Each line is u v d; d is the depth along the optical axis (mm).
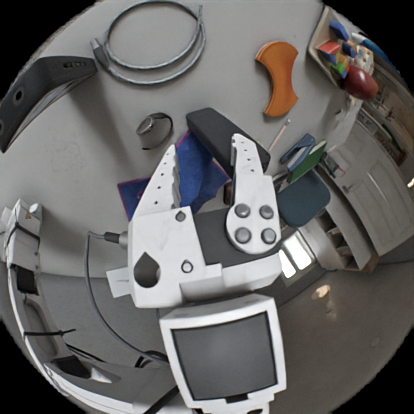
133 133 146
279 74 136
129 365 264
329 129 361
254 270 52
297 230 3292
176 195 86
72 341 162
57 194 131
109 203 212
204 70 116
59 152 98
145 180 216
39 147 71
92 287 396
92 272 375
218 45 90
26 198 87
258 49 101
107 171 166
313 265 2908
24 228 67
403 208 445
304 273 2902
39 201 111
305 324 1474
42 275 207
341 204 1381
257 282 51
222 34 76
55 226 162
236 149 89
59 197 137
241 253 54
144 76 96
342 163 1122
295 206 671
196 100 149
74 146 108
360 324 565
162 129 163
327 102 231
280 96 176
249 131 237
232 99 167
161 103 133
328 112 271
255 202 56
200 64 108
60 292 247
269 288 3101
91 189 169
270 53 102
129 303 518
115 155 155
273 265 52
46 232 152
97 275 414
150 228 56
